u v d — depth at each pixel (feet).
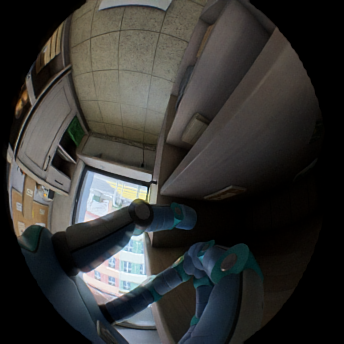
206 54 0.365
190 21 0.551
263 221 0.837
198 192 0.771
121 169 2.984
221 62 0.377
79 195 2.585
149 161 3.908
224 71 0.425
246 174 0.397
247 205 1.260
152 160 3.968
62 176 1.796
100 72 1.400
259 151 0.234
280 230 0.414
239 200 1.055
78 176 2.640
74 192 2.395
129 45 1.019
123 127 3.280
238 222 1.217
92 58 0.954
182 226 0.202
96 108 2.398
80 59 0.760
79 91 1.619
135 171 2.978
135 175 3.304
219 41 0.247
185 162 0.439
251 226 1.046
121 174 3.427
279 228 0.488
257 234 0.771
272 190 0.622
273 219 0.655
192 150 0.382
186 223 0.202
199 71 0.489
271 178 0.387
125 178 3.529
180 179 0.551
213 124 0.253
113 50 1.015
